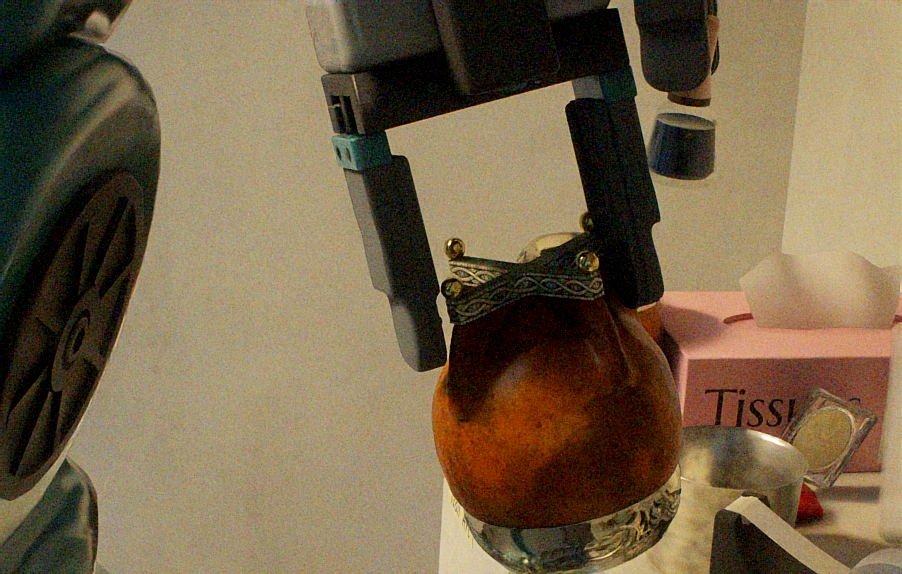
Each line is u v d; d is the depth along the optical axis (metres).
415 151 1.454
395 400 1.538
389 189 0.628
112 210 0.361
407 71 0.612
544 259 0.665
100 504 1.528
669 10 0.761
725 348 1.030
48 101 0.324
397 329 0.660
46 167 0.321
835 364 1.029
